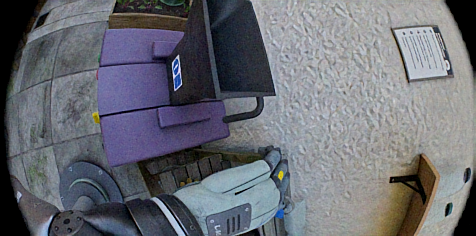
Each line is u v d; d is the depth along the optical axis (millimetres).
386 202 284
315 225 498
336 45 359
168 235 65
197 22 185
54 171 358
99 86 238
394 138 274
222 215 99
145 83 326
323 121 444
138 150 304
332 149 432
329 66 394
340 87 383
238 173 119
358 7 259
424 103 180
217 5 222
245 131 712
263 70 249
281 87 536
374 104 313
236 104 725
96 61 646
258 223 123
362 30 281
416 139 213
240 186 115
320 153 466
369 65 300
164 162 819
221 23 275
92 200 482
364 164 353
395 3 151
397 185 260
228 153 715
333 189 438
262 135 641
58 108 431
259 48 246
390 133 283
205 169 666
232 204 106
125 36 276
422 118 192
